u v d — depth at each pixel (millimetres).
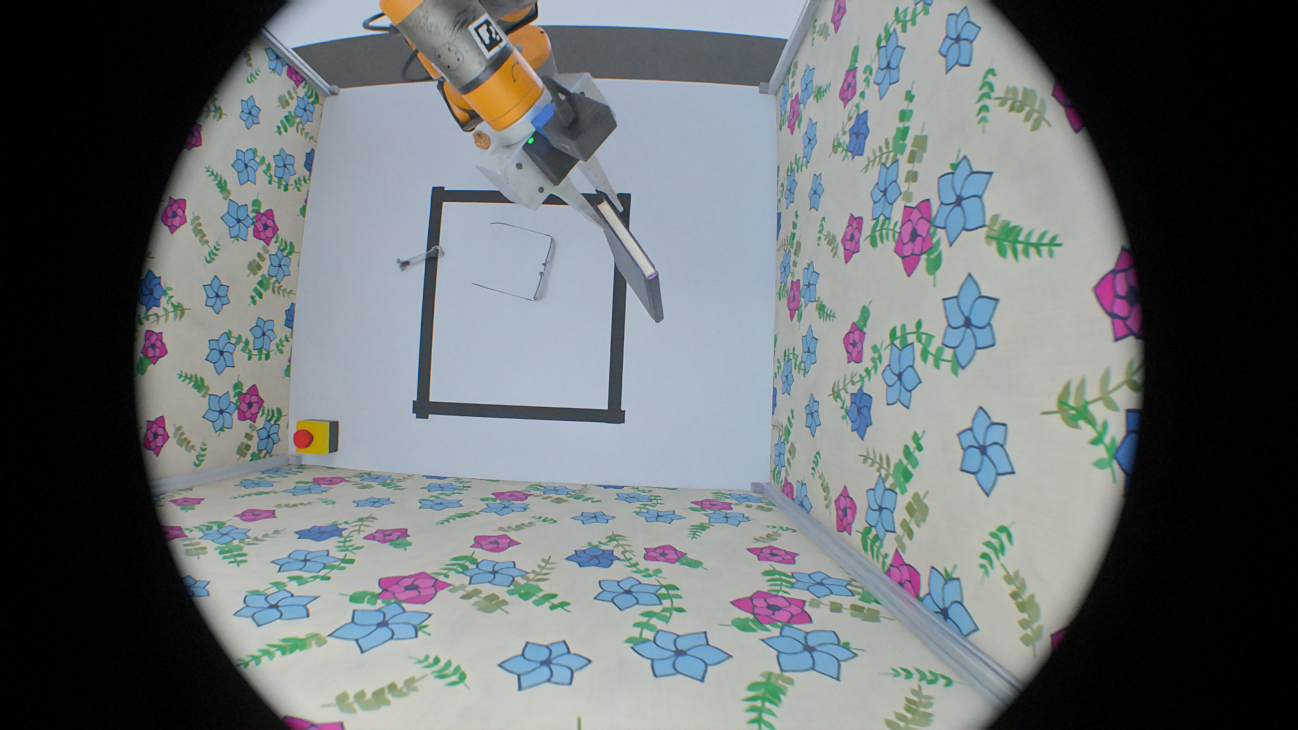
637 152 926
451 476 902
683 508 758
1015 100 281
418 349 912
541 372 910
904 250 450
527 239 919
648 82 931
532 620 381
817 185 697
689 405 906
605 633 367
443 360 911
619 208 498
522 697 279
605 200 480
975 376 339
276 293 857
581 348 911
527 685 292
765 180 923
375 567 456
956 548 345
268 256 826
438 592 417
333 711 234
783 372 843
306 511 608
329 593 386
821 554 561
